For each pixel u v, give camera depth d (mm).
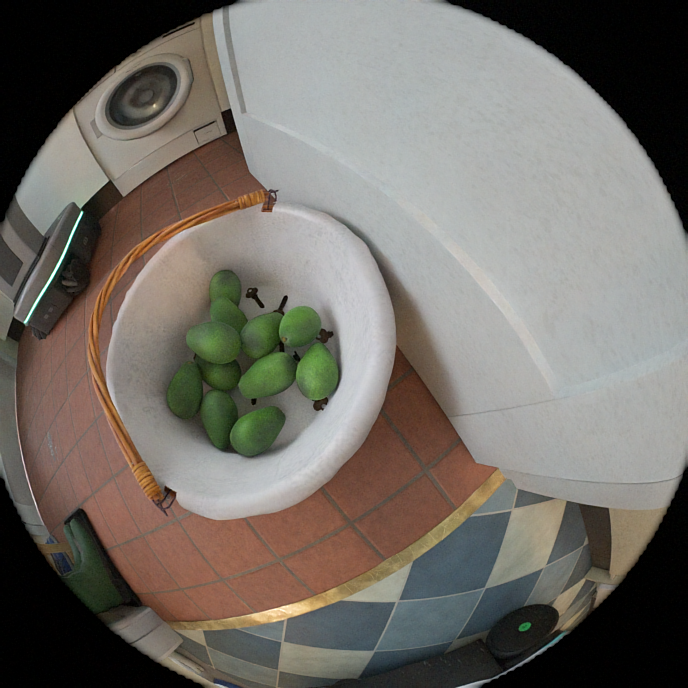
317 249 302
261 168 450
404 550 288
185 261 294
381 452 347
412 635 208
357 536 302
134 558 235
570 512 276
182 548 271
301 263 342
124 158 450
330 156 218
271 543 293
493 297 159
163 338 306
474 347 211
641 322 52
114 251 500
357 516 314
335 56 96
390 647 194
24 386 329
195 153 683
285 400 342
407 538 298
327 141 218
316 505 319
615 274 61
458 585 254
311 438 267
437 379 321
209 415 279
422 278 229
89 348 173
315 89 153
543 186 77
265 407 316
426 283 228
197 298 351
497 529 291
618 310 67
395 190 195
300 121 223
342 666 164
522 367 159
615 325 73
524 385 165
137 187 639
